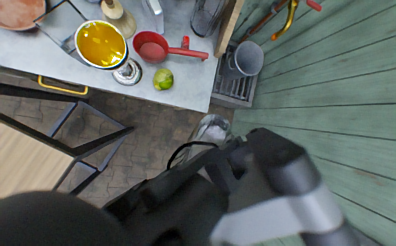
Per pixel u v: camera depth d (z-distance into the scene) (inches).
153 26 14.50
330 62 24.15
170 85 14.33
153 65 14.95
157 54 14.85
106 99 43.37
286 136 29.73
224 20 15.22
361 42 20.55
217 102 46.85
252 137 2.75
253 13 29.14
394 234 14.78
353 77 20.70
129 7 13.93
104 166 39.97
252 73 33.59
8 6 11.46
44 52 12.48
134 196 2.84
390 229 15.08
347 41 22.29
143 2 13.36
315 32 27.92
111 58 11.21
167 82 13.77
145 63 14.73
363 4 21.21
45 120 39.80
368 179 17.29
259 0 26.00
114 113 44.31
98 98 42.78
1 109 37.15
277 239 27.27
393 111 16.42
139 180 47.98
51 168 14.96
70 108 36.72
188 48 15.22
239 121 49.59
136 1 14.04
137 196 2.97
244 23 32.42
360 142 18.60
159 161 49.29
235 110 53.79
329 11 25.24
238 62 39.44
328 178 21.23
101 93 42.88
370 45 19.53
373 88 18.42
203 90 16.64
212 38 16.41
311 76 26.97
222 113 54.12
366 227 16.72
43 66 12.54
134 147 46.68
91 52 9.61
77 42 8.33
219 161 2.89
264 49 40.76
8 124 14.00
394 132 16.06
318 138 23.64
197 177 2.35
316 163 23.21
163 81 13.55
